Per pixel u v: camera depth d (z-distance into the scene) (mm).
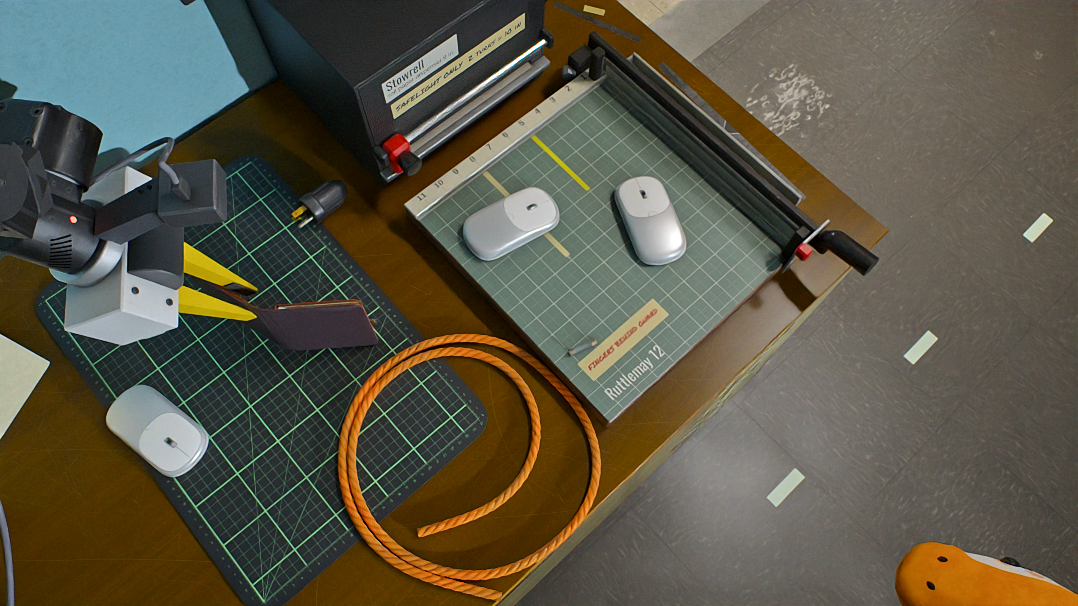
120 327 637
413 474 816
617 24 1047
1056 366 1662
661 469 1563
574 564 1492
